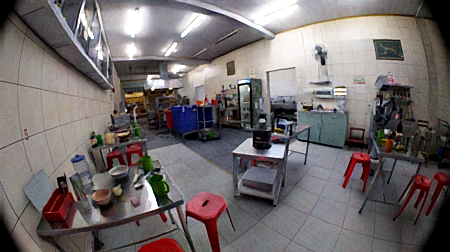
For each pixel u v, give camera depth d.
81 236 0.465
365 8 1.216
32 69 0.262
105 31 2.248
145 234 0.951
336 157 2.133
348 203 1.001
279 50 3.755
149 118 5.886
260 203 1.413
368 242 0.427
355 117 2.342
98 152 1.750
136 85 8.874
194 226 1.131
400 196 0.571
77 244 0.360
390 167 1.164
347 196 1.111
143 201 0.561
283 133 1.642
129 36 2.936
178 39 3.877
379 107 1.051
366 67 1.884
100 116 2.267
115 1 1.327
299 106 3.610
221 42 4.498
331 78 2.705
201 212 0.846
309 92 3.248
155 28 2.909
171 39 3.789
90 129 1.539
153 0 1.667
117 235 0.841
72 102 0.969
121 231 0.908
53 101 0.577
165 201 0.580
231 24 3.206
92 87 1.774
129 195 0.591
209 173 2.213
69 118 0.879
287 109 6.240
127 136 1.841
